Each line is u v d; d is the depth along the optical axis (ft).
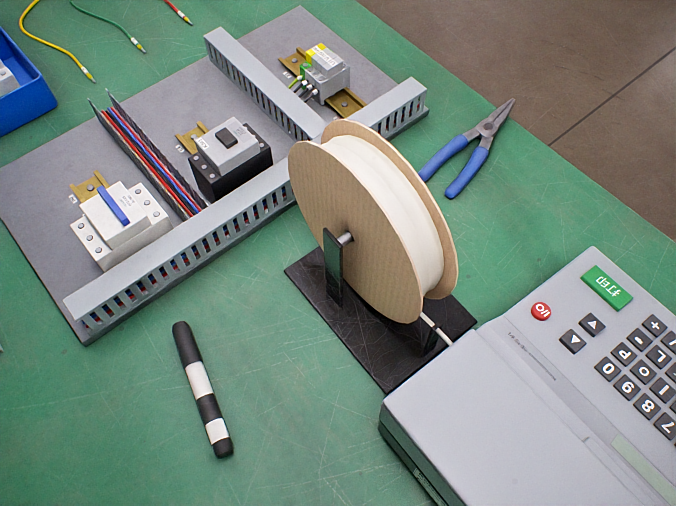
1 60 2.508
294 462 1.687
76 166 2.198
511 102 2.318
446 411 1.440
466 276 1.983
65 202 2.116
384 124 2.175
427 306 1.915
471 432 1.414
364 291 1.821
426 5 6.773
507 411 1.438
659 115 5.888
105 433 1.735
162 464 1.689
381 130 2.191
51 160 2.214
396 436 1.544
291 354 1.851
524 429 1.416
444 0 6.814
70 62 2.526
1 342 1.883
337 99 2.350
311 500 1.636
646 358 1.634
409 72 2.472
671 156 5.624
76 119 2.360
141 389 1.800
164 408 1.770
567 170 2.203
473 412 1.438
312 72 2.261
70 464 1.692
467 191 2.160
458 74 6.208
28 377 1.823
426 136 2.295
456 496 1.374
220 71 2.442
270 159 2.045
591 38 6.463
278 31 2.561
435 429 1.418
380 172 1.447
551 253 2.024
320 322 1.905
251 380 1.810
